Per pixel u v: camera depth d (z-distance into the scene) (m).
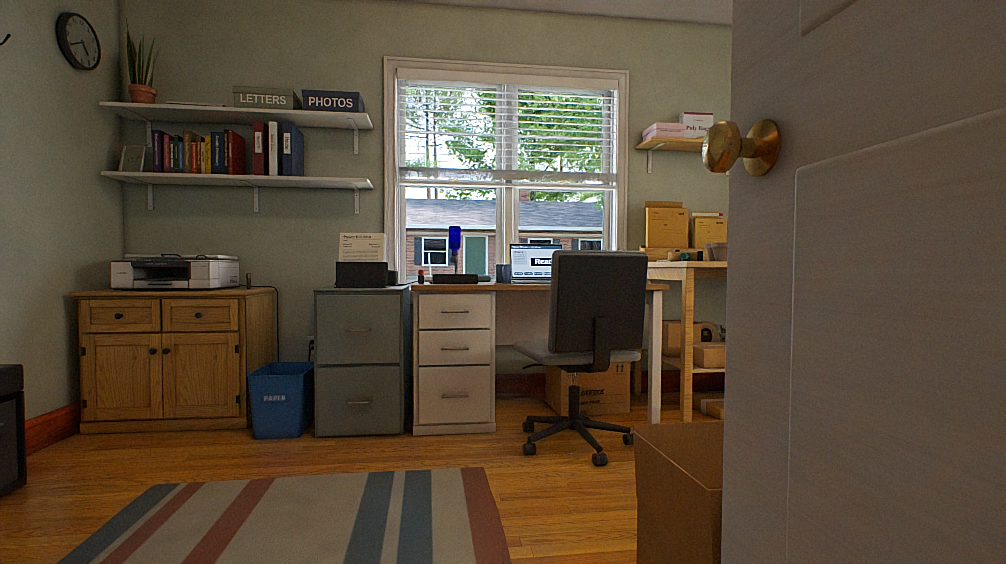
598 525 1.548
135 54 2.665
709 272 3.168
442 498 1.715
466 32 3.004
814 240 0.444
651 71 3.164
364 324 2.332
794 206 0.475
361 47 2.927
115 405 2.374
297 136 2.766
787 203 0.484
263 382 2.289
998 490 0.294
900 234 0.359
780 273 0.495
